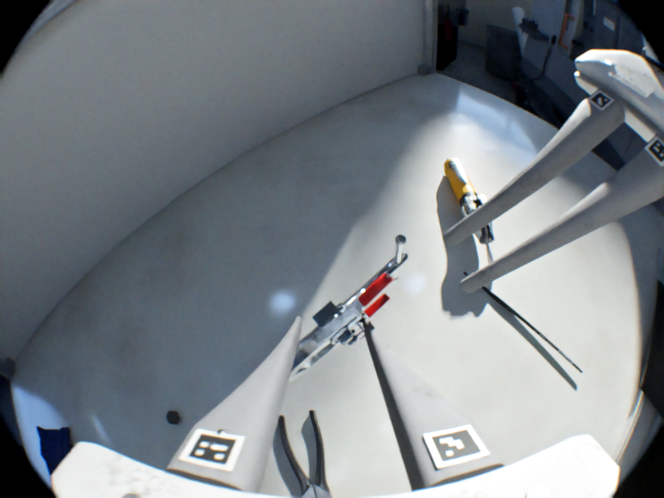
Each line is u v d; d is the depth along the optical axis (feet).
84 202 1.429
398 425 0.249
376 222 1.672
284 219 1.759
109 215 1.645
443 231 1.585
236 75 1.766
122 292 1.546
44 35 0.508
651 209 1.467
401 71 2.889
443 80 2.933
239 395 0.278
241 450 0.188
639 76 0.180
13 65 0.420
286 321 1.360
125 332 1.367
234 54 1.639
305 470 0.924
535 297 1.260
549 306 1.213
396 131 2.239
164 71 1.373
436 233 1.582
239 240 1.697
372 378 1.156
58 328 1.385
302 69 2.103
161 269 1.627
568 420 0.823
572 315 1.149
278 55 1.874
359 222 1.684
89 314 1.454
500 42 7.481
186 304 1.460
